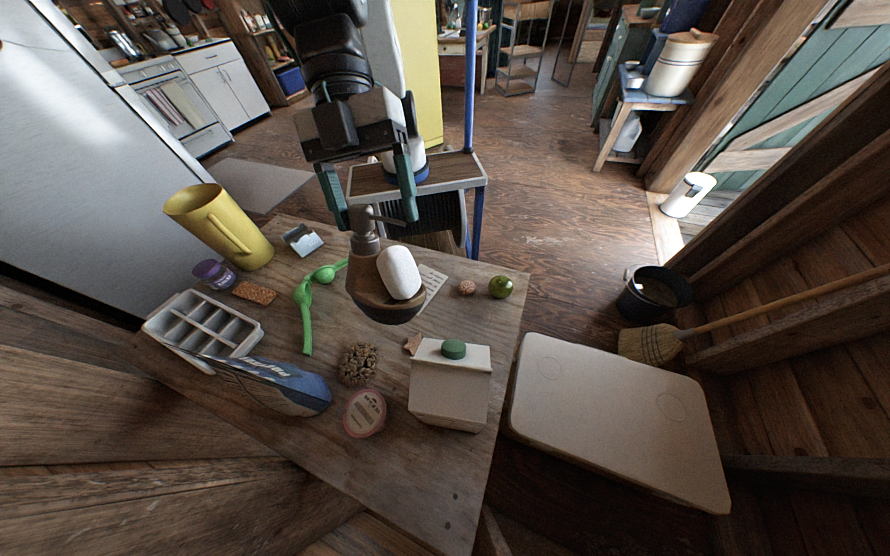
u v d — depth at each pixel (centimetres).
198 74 290.6
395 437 42.6
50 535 16.2
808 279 90.0
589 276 155.6
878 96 74.1
